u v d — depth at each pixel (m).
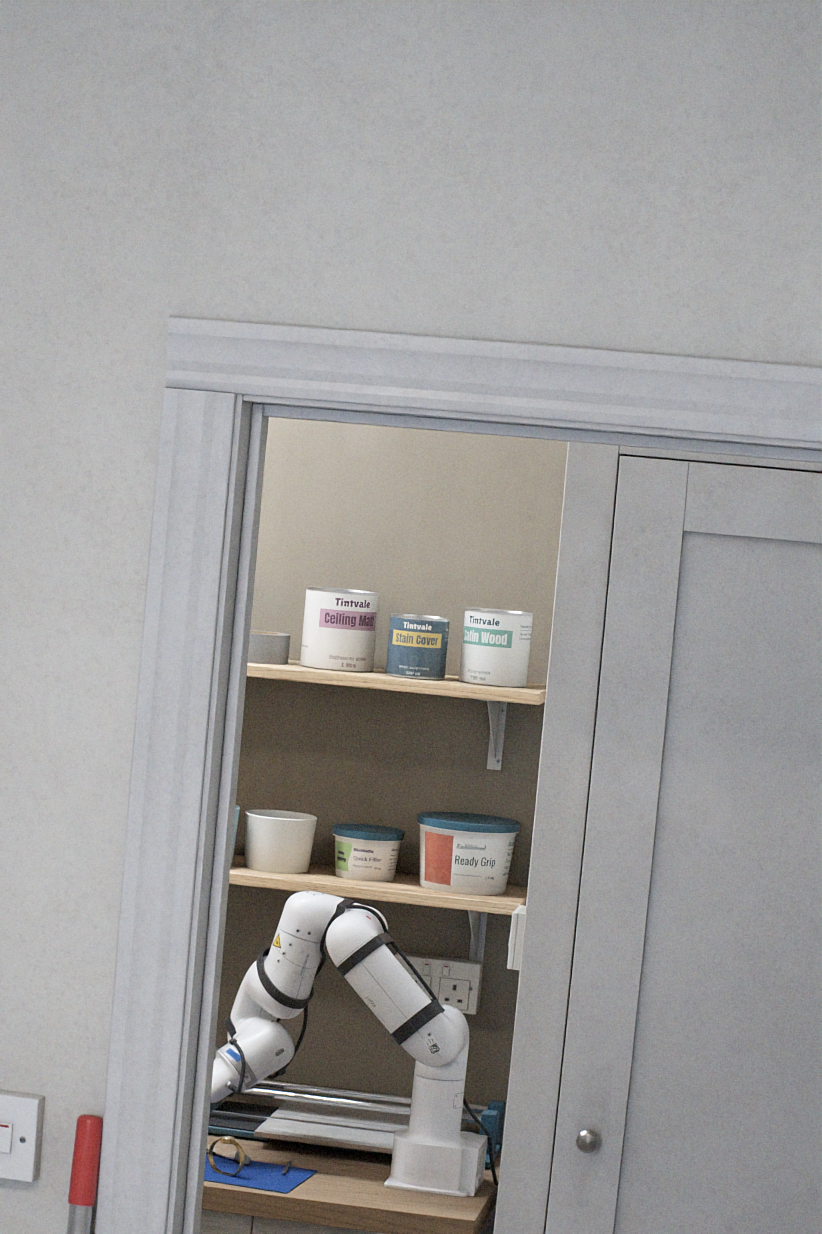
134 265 2.810
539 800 4.167
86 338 2.820
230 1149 4.533
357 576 4.832
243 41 2.786
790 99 2.683
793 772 4.090
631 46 2.712
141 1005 2.803
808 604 4.083
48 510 2.830
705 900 4.117
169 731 2.793
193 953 2.807
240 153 2.788
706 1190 4.120
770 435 2.683
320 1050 4.855
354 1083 4.844
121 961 2.803
